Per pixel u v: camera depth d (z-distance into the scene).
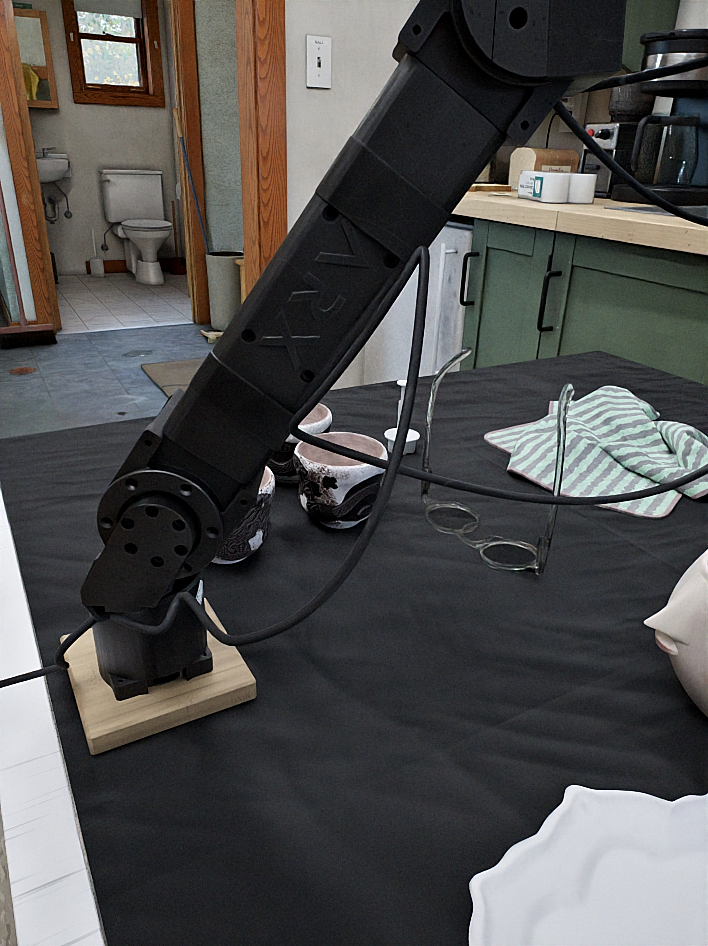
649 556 0.547
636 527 0.588
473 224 1.721
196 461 0.323
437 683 0.410
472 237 1.589
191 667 0.383
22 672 0.412
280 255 0.283
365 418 0.802
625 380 0.967
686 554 0.551
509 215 1.435
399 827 0.323
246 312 0.292
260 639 0.278
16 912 0.285
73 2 4.844
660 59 1.440
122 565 0.329
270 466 0.621
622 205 1.483
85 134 5.191
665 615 0.369
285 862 0.305
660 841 0.308
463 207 1.560
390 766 0.354
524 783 0.347
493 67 0.244
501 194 1.642
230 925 0.280
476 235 1.576
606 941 0.271
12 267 3.485
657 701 0.402
